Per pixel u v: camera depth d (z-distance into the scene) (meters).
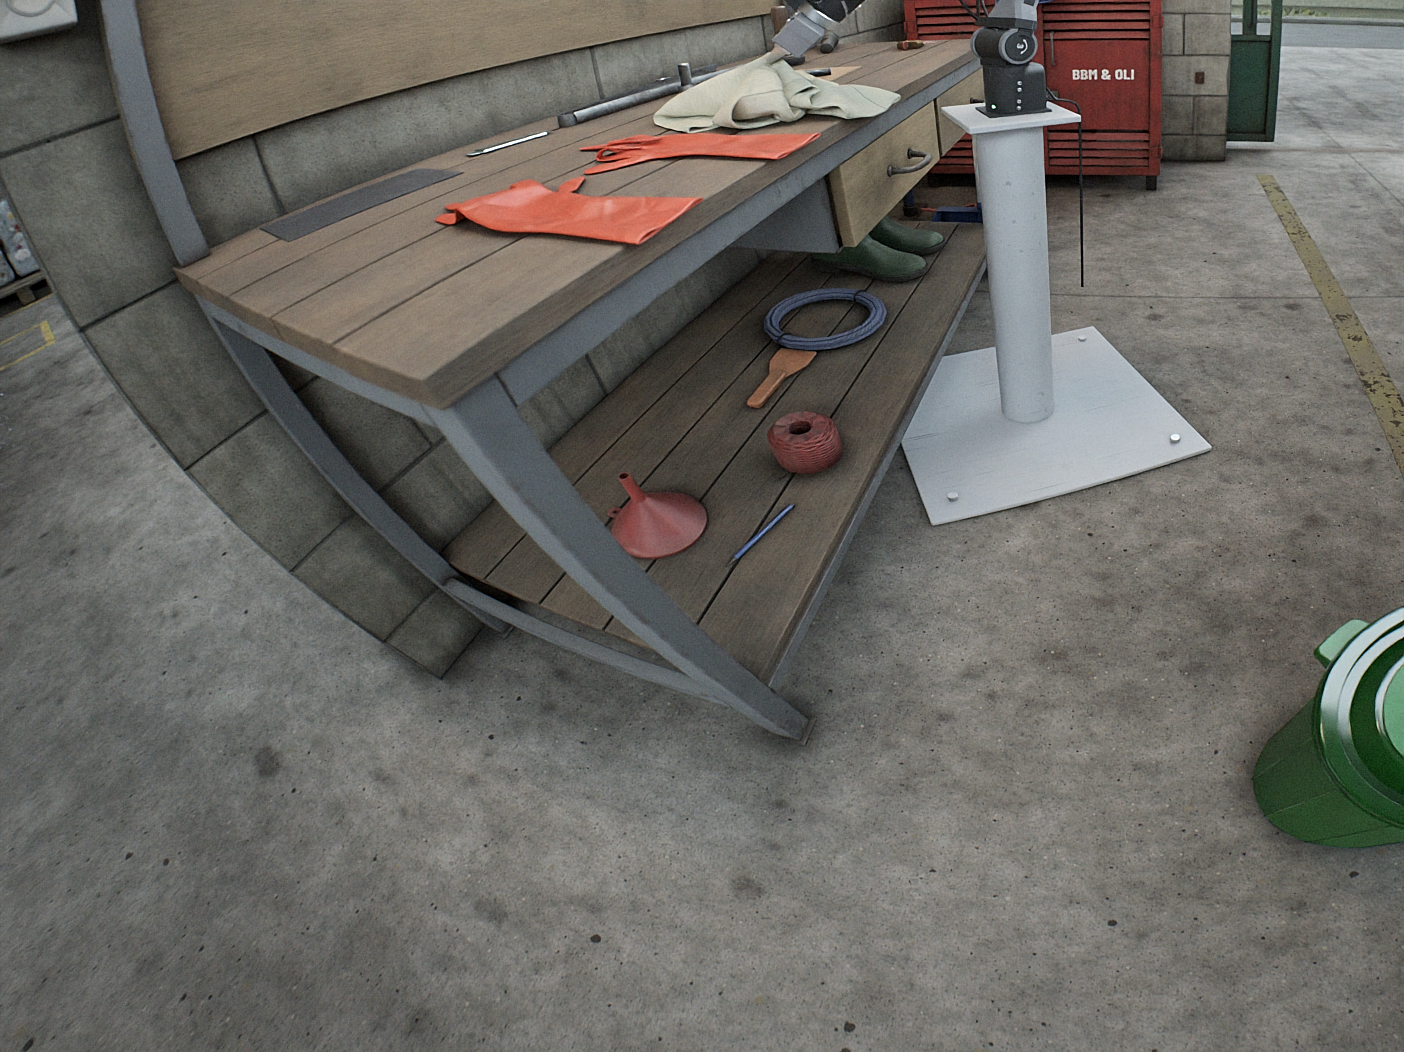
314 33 0.508
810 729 0.550
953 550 0.902
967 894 0.302
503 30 0.809
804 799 0.434
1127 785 0.469
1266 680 0.614
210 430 0.337
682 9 1.243
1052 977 0.180
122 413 0.728
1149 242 2.062
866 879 0.316
